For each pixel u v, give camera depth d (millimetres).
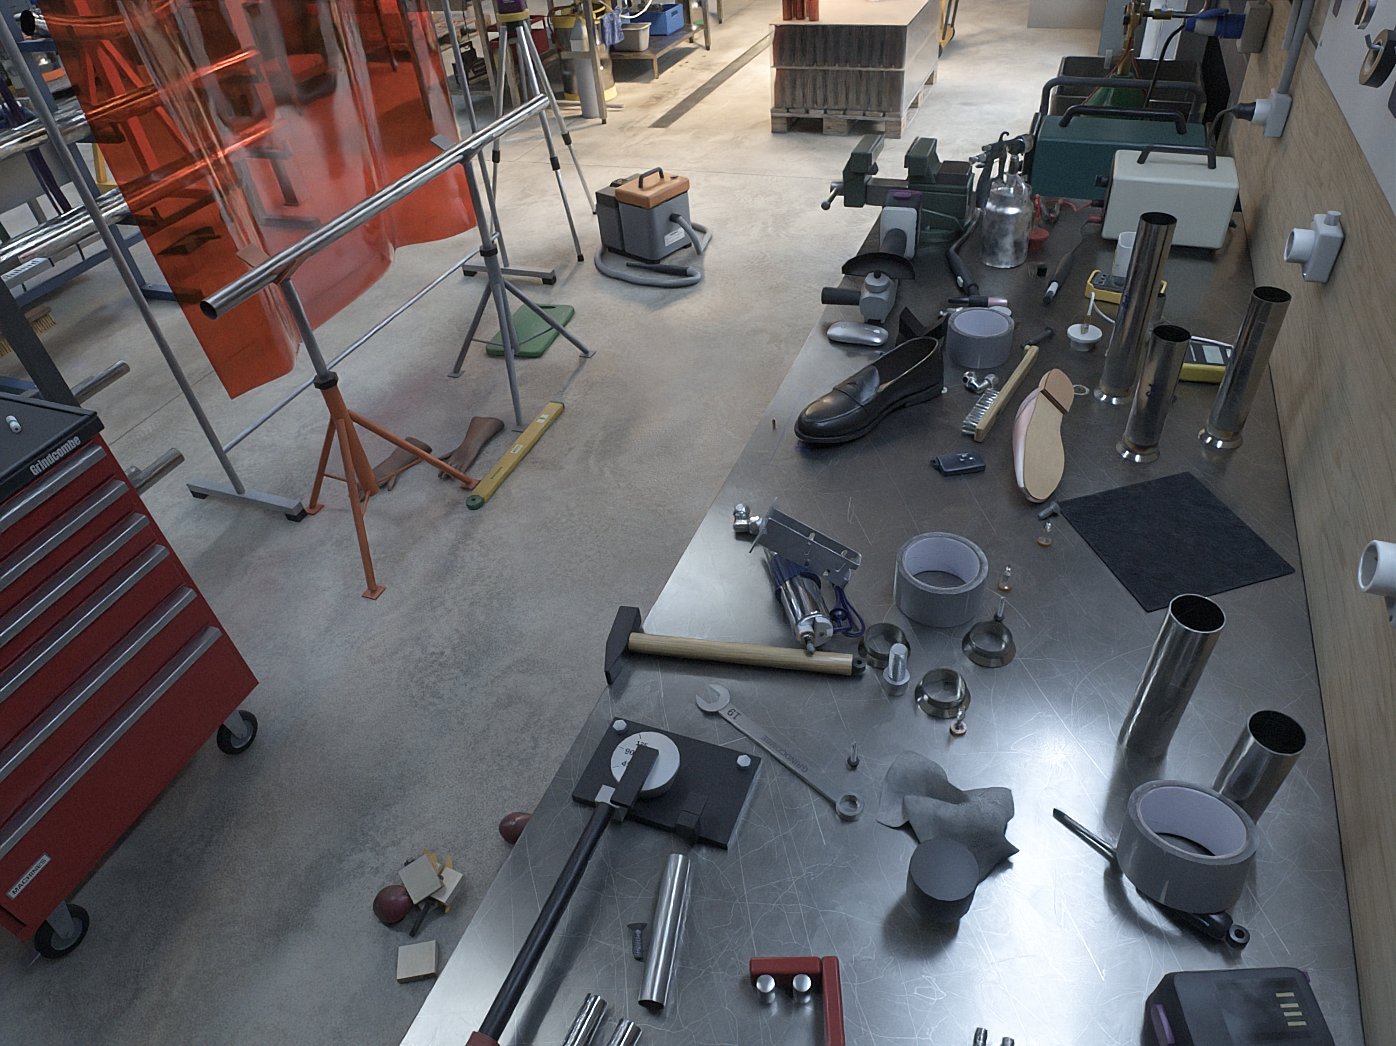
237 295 2056
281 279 2167
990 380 1462
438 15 8444
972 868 781
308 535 2757
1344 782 862
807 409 1394
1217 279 1713
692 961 812
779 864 878
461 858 1885
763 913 841
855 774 949
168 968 1740
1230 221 1807
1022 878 846
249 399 3424
